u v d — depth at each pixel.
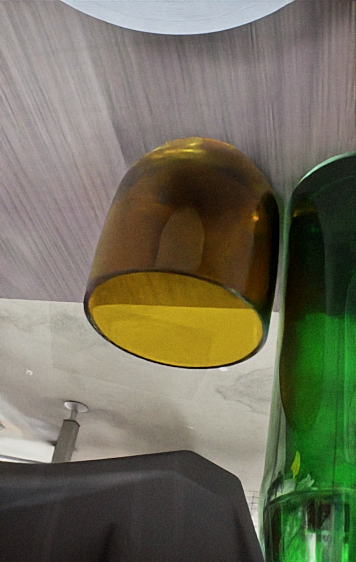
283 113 0.234
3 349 2.061
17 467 0.057
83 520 0.062
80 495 0.065
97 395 2.261
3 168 0.292
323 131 0.237
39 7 0.209
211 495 0.083
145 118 0.249
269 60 0.213
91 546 0.059
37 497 0.060
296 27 0.199
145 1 0.155
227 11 0.154
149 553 0.064
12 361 2.138
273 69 0.217
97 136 0.263
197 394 2.076
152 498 0.074
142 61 0.224
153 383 2.062
